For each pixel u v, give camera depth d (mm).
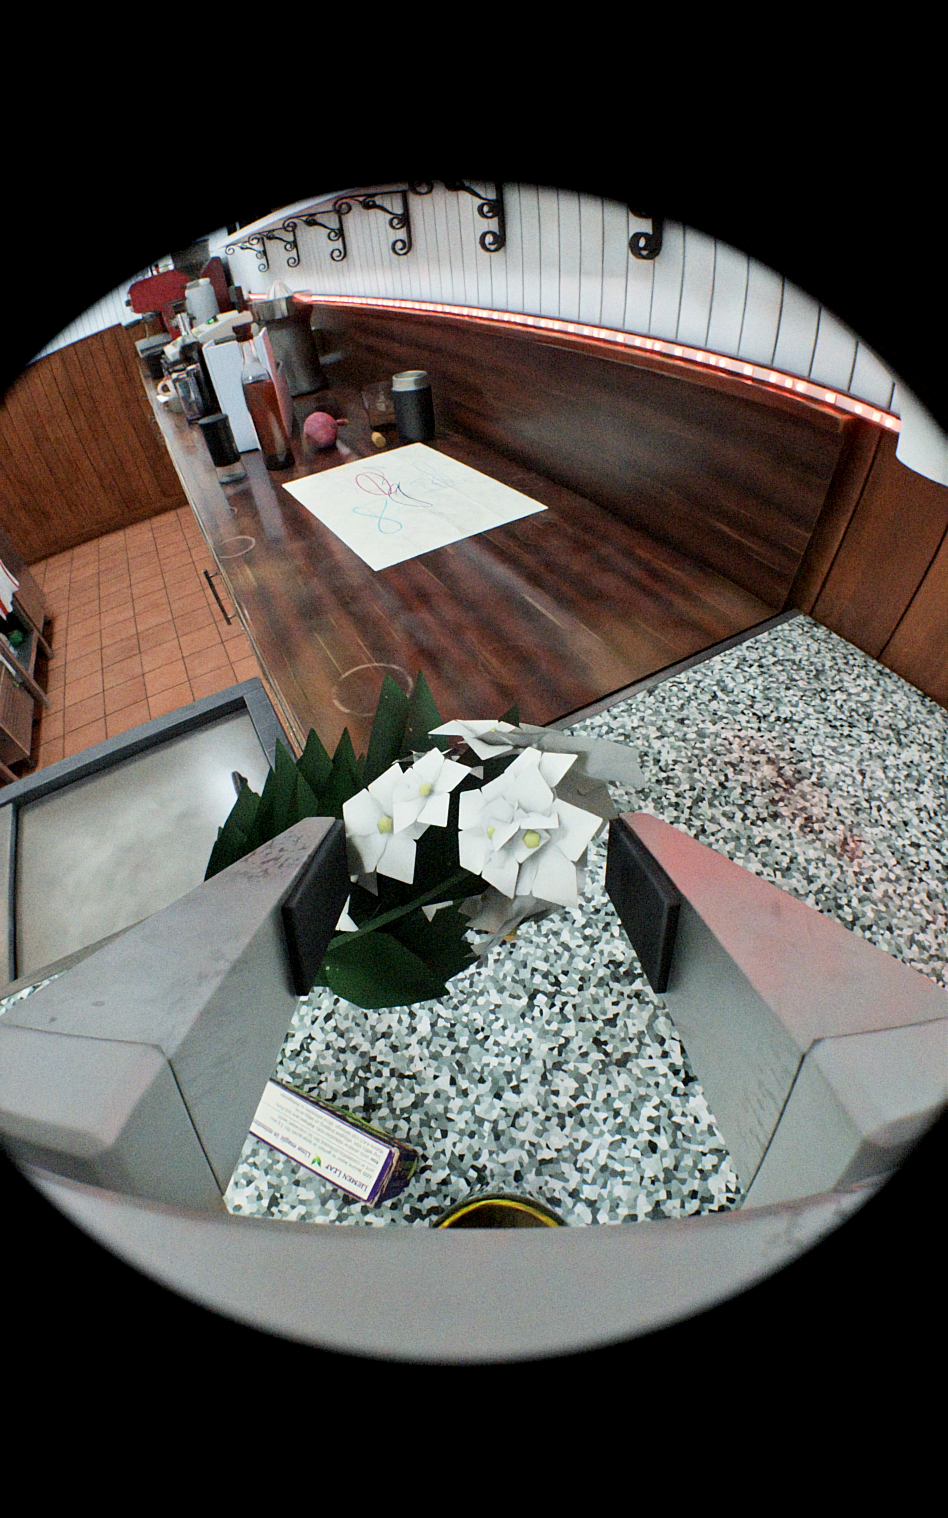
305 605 651
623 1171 264
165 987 53
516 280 697
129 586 2910
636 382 595
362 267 1062
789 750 439
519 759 85
